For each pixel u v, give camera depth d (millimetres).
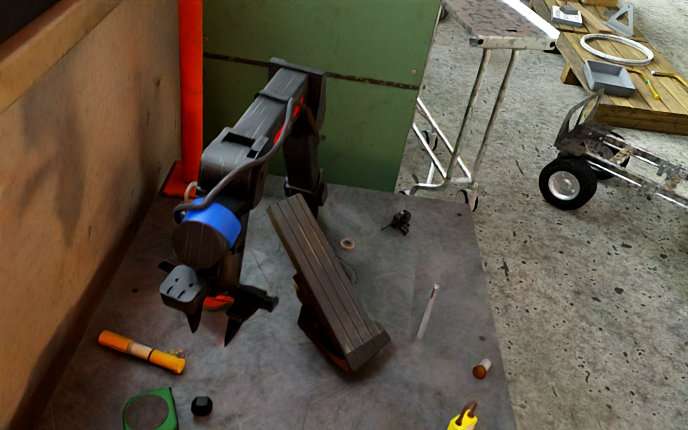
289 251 985
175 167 1351
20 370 858
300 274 980
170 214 1235
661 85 3985
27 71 683
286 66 892
